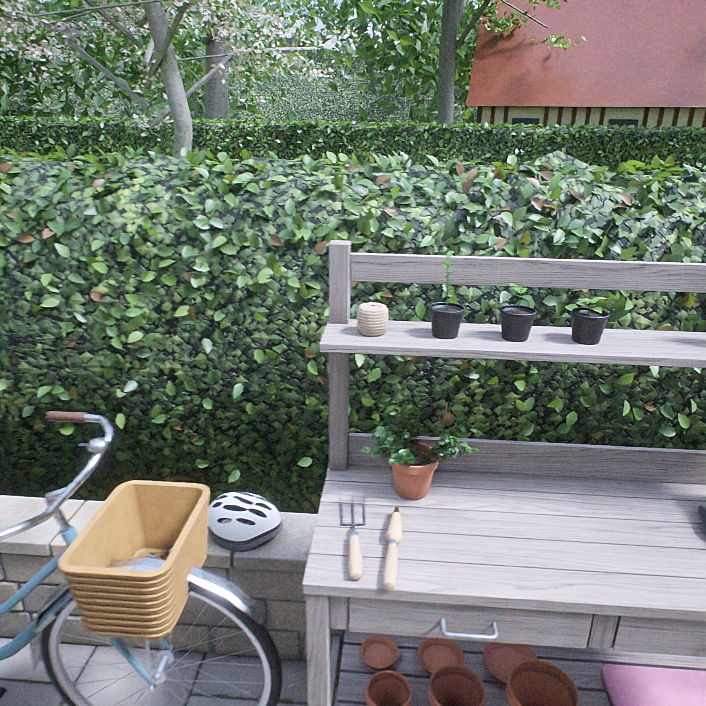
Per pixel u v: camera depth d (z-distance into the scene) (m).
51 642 1.620
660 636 1.238
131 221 2.208
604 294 2.130
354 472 1.661
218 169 2.285
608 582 1.270
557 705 1.575
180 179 2.256
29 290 2.241
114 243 2.212
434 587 1.248
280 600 1.978
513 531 1.427
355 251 2.178
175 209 2.193
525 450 1.633
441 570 1.297
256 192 2.197
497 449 1.638
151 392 2.372
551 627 1.252
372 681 1.599
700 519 1.483
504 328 1.403
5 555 1.986
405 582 1.261
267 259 2.152
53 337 2.290
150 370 2.343
